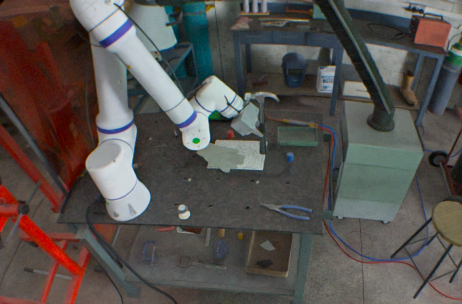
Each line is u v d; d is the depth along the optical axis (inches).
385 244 87.33
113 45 26.50
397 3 85.06
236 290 70.91
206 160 53.83
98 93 36.11
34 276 80.21
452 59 94.59
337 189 77.38
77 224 50.91
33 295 77.32
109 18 24.03
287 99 119.56
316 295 79.76
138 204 47.52
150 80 32.52
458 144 111.36
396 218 91.76
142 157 55.14
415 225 90.83
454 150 109.20
